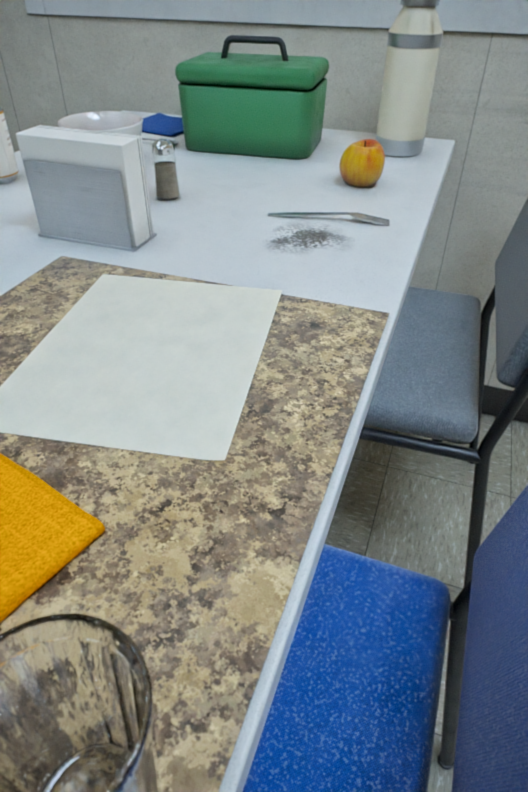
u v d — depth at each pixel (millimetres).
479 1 1066
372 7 1128
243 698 285
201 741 269
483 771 371
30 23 1391
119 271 667
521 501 494
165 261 697
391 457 1474
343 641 586
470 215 1307
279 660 306
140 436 439
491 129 1190
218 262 696
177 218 811
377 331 564
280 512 380
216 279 660
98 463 416
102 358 523
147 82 1379
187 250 724
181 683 291
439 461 1463
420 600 623
